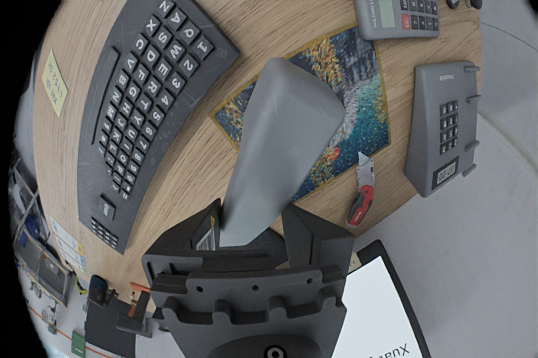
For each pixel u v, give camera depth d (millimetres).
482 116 303
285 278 54
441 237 293
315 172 244
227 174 210
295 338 53
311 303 59
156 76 101
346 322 174
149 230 232
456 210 291
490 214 221
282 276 53
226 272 51
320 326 57
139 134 125
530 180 135
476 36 114
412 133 228
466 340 145
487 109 268
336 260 81
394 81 176
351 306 182
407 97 194
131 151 130
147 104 109
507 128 206
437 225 311
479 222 237
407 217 370
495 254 179
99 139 102
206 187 214
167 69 99
